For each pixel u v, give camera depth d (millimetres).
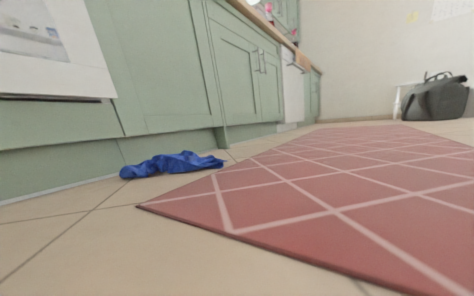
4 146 346
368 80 2308
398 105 1967
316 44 2453
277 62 1344
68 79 382
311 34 2441
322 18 2321
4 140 345
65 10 371
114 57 484
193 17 686
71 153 476
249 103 1078
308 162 505
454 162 396
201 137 855
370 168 405
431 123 1321
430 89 1440
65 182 470
